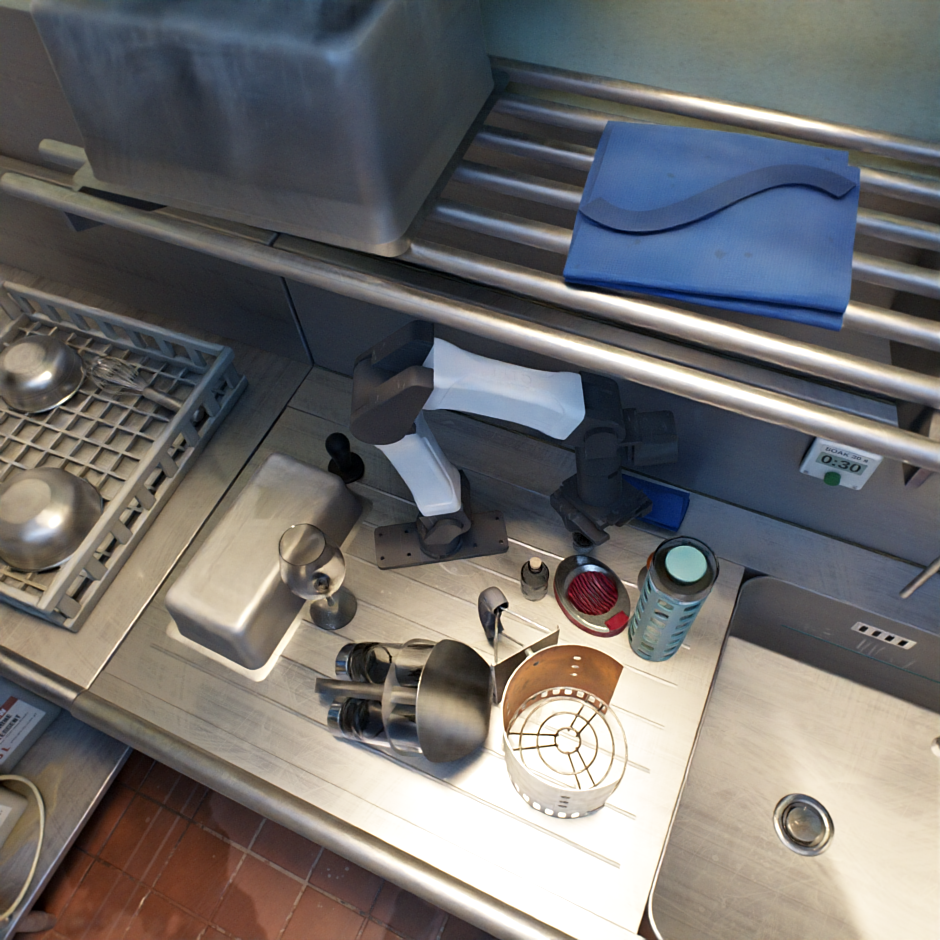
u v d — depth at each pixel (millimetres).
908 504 1015
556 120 703
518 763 814
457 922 1662
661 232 576
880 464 976
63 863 1771
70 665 1115
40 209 1338
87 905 1723
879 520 1067
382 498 1230
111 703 1075
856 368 527
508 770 962
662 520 1151
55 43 581
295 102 542
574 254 572
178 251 1261
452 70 636
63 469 1296
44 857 1609
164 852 1771
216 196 643
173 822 1804
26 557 1163
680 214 577
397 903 1687
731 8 652
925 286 567
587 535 1015
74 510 1176
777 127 677
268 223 638
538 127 826
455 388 809
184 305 1401
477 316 572
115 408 1360
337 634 1114
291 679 1084
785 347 539
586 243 576
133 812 1821
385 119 556
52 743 1733
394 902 1688
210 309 1372
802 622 1185
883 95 657
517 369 848
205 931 1683
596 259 566
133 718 1057
